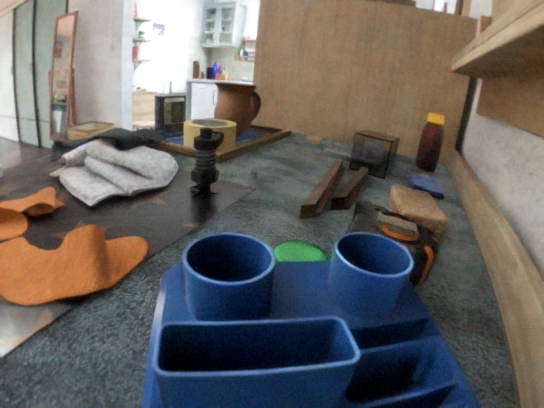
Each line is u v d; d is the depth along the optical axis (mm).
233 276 189
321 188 429
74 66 2765
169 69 4171
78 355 163
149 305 217
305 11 800
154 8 3499
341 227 368
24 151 3405
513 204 350
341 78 833
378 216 278
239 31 4411
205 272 179
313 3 782
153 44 3721
